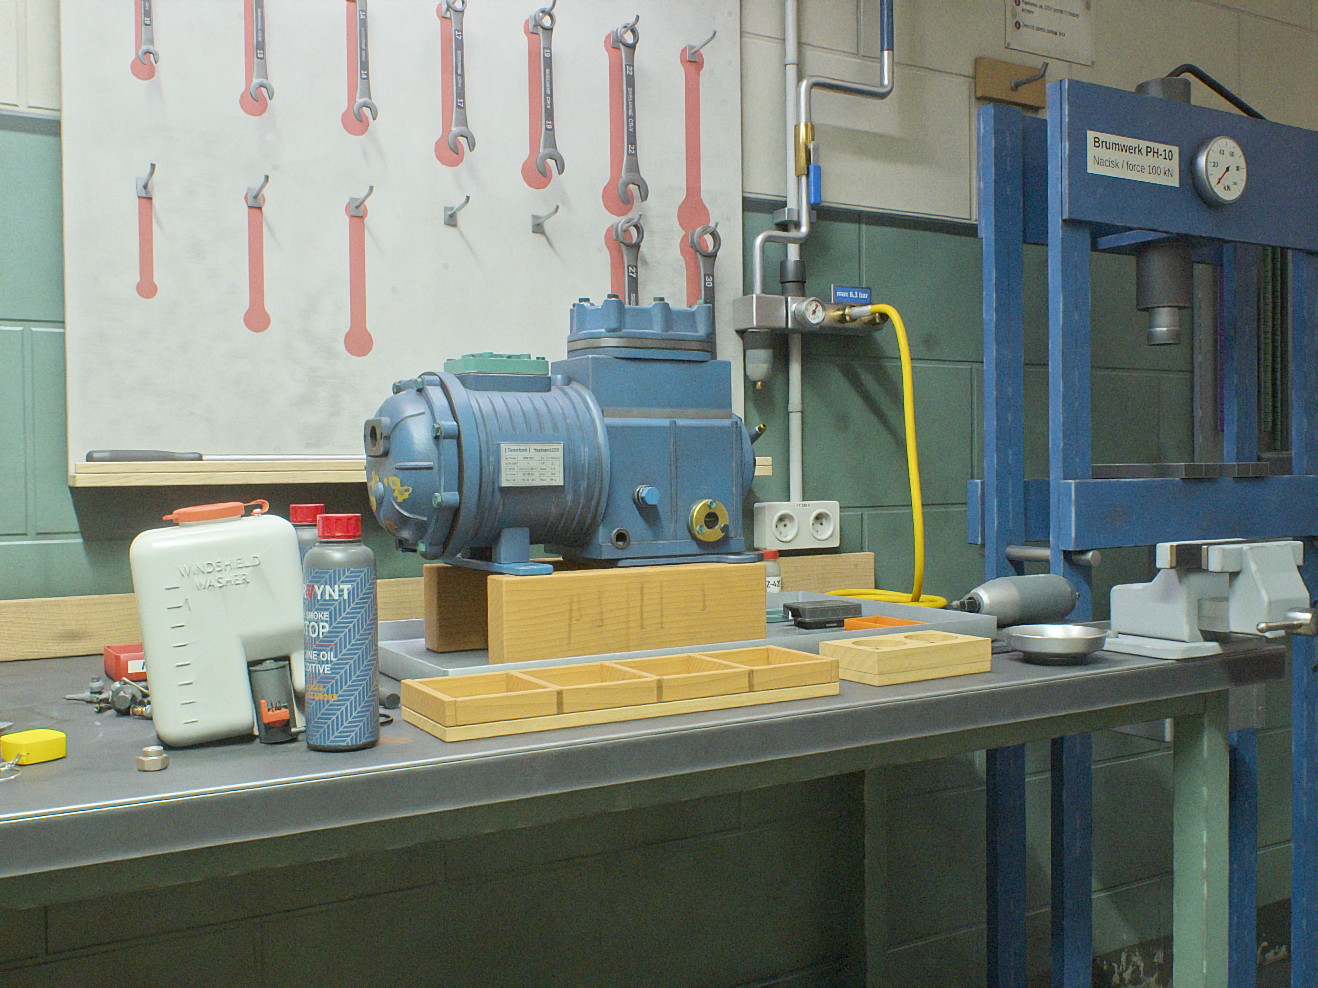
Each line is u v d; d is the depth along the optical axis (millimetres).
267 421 1602
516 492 1329
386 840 968
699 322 1482
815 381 2060
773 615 1719
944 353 2201
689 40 1910
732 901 1992
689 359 1469
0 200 1461
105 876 867
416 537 1337
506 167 1762
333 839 947
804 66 2041
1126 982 2465
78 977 1514
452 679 1105
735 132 1954
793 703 1144
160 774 899
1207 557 1334
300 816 889
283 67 1605
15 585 1475
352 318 1655
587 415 1384
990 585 1640
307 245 1624
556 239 1802
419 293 1701
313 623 962
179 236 1545
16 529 1475
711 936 1973
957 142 2210
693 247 1881
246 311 1586
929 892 2201
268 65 1596
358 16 1615
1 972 1472
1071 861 1831
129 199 1516
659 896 1924
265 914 1626
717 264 1941
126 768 919
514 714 1022
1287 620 1293
